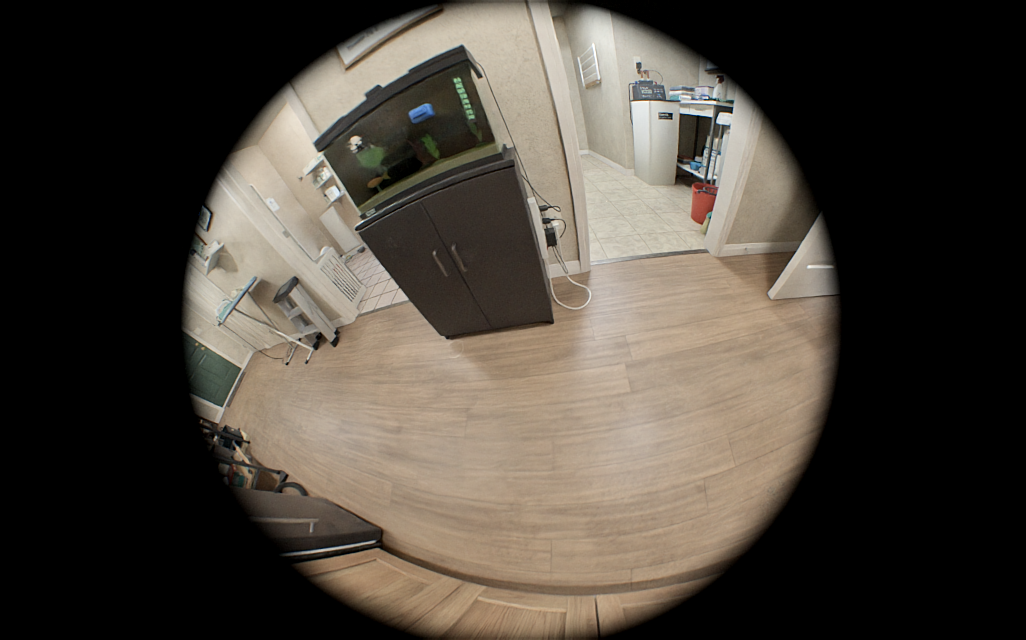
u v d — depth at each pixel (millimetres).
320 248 2489
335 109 427
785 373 463
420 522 574
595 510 496
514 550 466
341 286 1636
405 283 779
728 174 604
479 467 688
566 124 561
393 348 1203
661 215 1317
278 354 1878
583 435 670
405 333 1252
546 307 882
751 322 651
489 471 671
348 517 529
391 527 565
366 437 868
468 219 579
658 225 1248
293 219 1953
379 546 477
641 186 1708
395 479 707
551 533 482
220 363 1846
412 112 333
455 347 1072
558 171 732
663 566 303
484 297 842
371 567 321
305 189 1874
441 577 357
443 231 609
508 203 540
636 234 1241
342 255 2832
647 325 846
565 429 702
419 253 671
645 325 849
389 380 1059
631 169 1889
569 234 976
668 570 289
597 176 2087
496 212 563
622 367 776
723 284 820
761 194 570
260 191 1376
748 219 703
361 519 592
